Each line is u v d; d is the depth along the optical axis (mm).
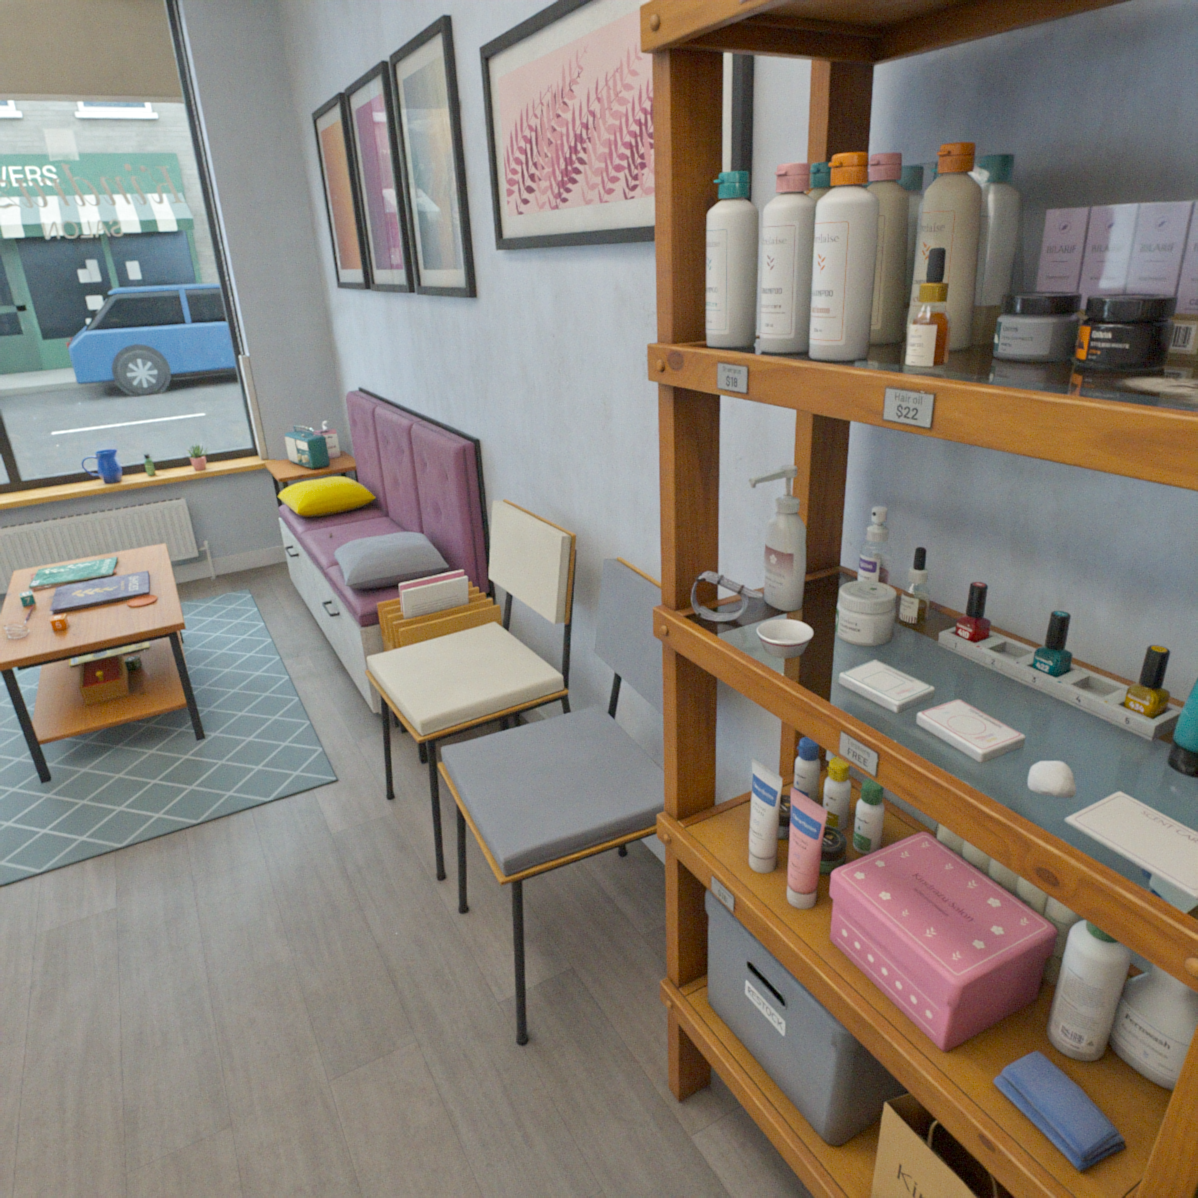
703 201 969
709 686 1226
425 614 2523
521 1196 1393
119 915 2049
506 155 2014
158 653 3106
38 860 2245
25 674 3311
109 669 2840
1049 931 907
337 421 4363
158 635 2607
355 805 2429
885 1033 921
